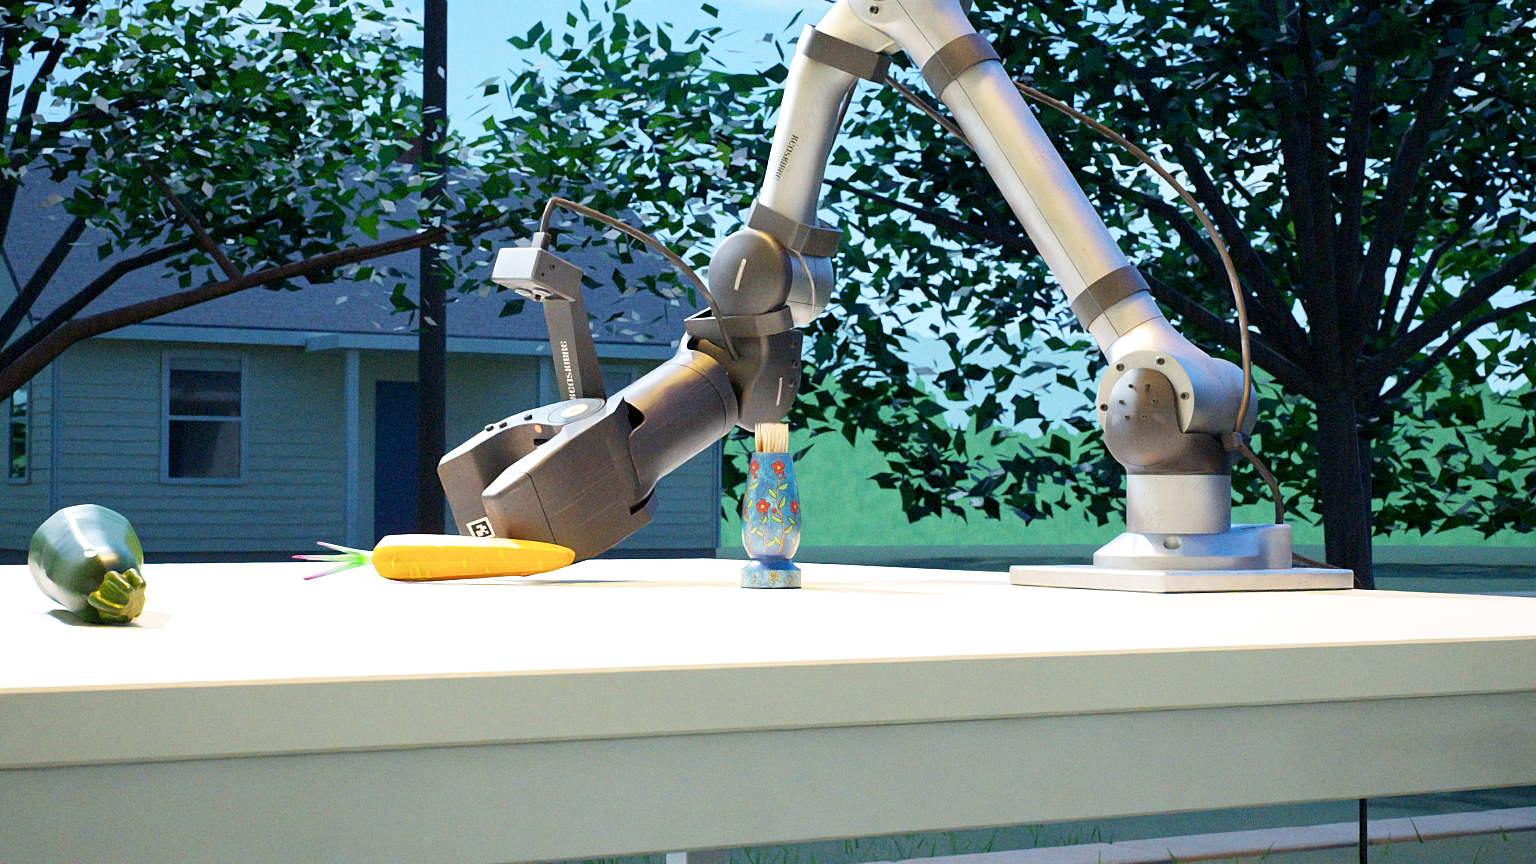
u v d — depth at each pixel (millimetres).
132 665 774
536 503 1543
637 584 1544
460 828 760
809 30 1667
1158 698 891
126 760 698
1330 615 1160
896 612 1170
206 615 1108
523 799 771
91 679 713
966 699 847
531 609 1184
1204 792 914
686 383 1646
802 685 813
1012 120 1582
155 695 702
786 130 1673
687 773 801
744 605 1240
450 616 1109
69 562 1024
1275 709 933
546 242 1613
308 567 1893
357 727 733
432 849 755
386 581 1578
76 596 1013
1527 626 1064
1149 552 1483
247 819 725
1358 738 954
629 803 790
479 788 763
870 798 838
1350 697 940
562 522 1555
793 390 1710
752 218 1680
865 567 1968
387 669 761
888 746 842
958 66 1592
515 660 807
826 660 820
